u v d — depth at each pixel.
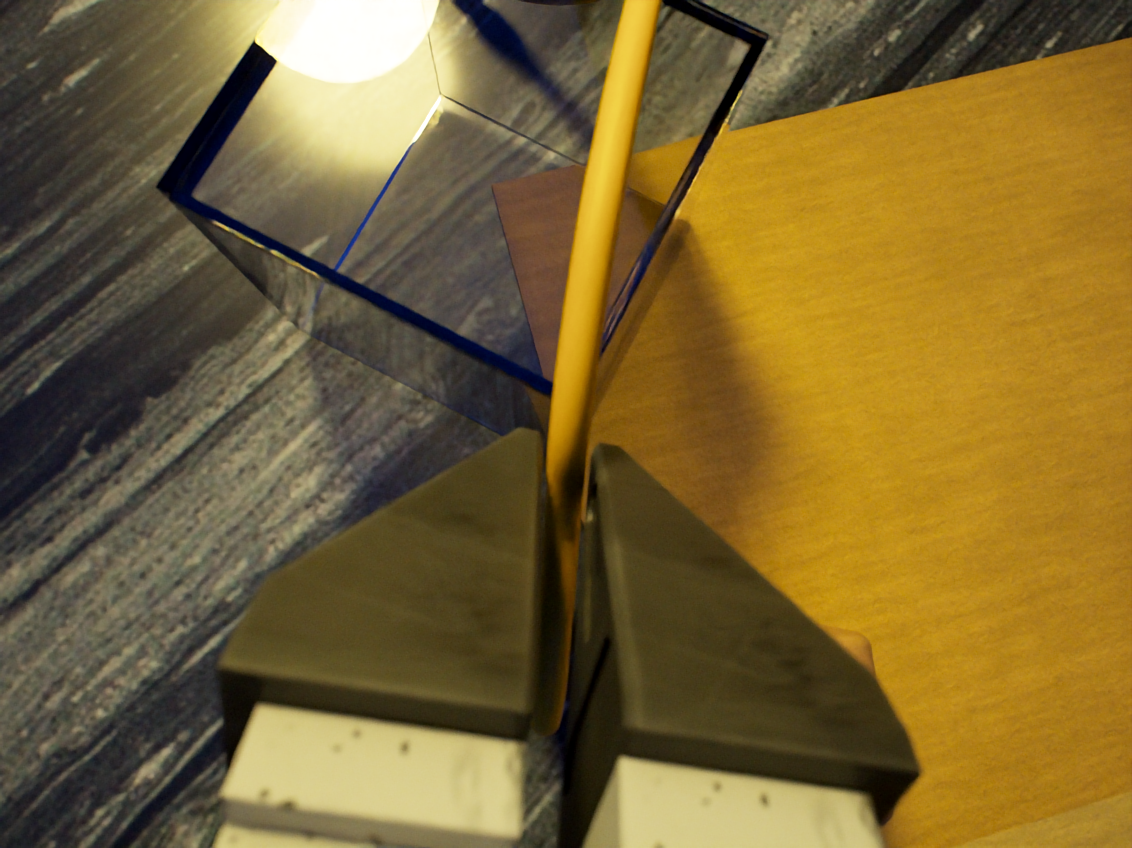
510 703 0.067
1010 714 0.197
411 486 0.206
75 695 0.195
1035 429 0.211
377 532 0.086
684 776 0.069
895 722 0.073
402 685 0.066
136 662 0.196
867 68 0.232
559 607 0.125
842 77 0.231
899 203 0.221
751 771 0.070
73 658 0.196
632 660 0.074
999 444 0.209
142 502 0.203
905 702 0.197
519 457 0.113
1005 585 0.203
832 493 0.206
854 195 0.221
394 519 0.090
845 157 0.223
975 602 0.202
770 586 0.092
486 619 0.076
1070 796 0.194
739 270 0.216
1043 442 0.210
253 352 0.211
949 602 0.202
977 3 0.237
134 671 0.196
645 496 0.109
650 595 0.085
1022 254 0.219
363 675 0.066
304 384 0.210
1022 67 0.230
